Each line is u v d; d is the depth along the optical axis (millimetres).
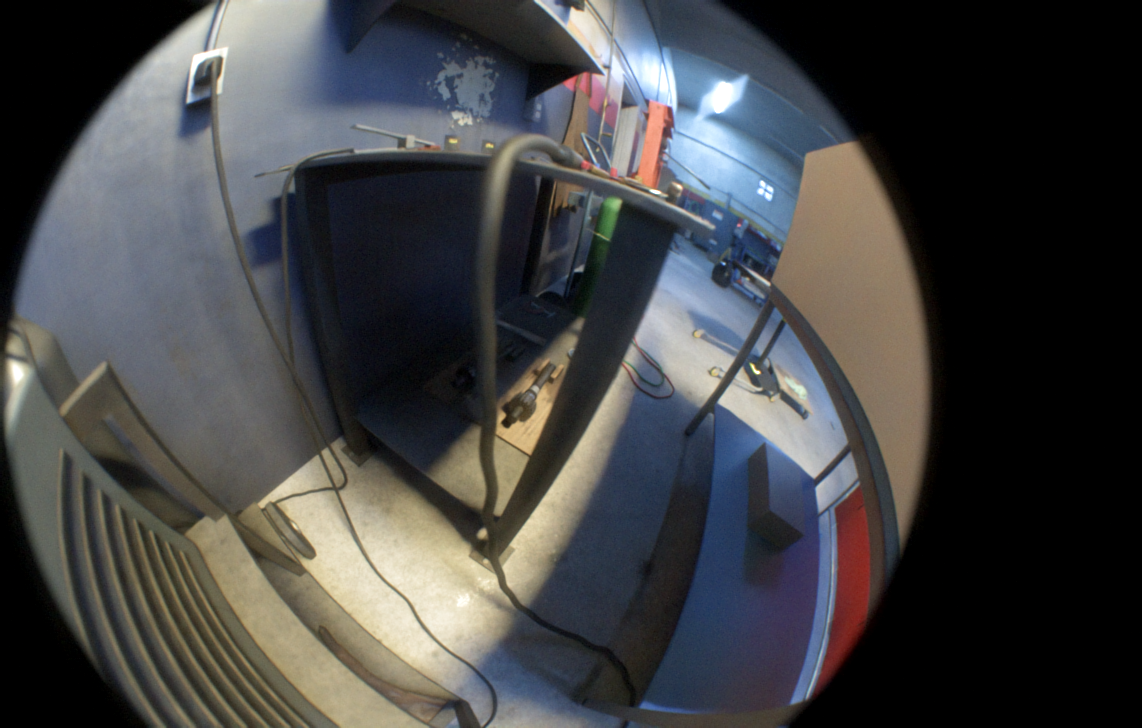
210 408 550
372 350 985
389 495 917
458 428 877
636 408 1301
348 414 845
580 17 530
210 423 563
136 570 95
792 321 483
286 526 611
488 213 183
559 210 1484
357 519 843
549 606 695
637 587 720
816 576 372
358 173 476
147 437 184
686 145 5235
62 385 91
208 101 176
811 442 1224
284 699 135
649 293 213
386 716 177
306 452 930
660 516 907
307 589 544
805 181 295
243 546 295
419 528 850
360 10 195
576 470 1044
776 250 5010
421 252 929
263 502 815
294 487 880
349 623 506
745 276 1266
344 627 496
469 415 899
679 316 2176
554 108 965
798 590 375
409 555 785
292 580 550
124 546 99
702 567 549
